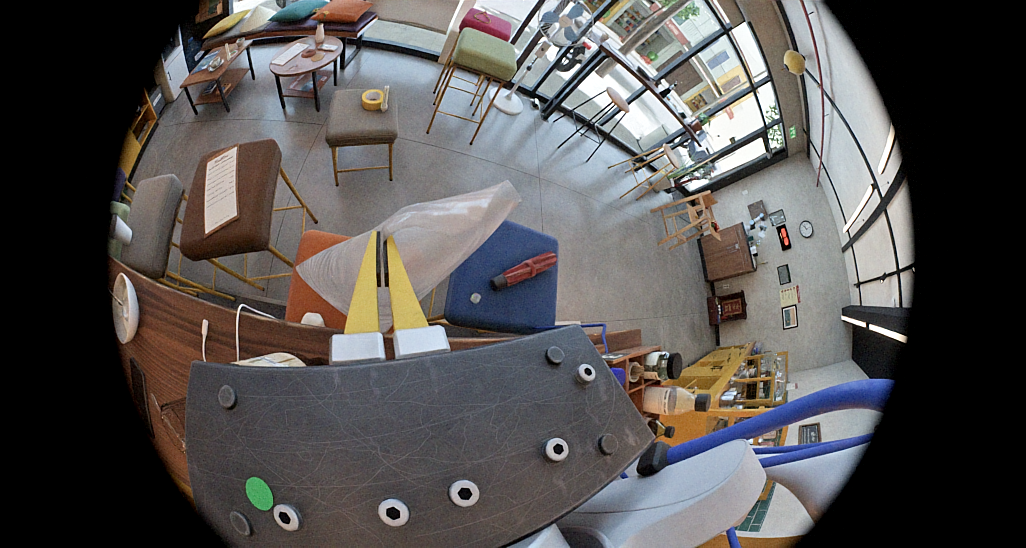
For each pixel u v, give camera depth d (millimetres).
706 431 973
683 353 2602
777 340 2287
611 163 2757
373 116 940
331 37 914
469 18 1104
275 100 995
